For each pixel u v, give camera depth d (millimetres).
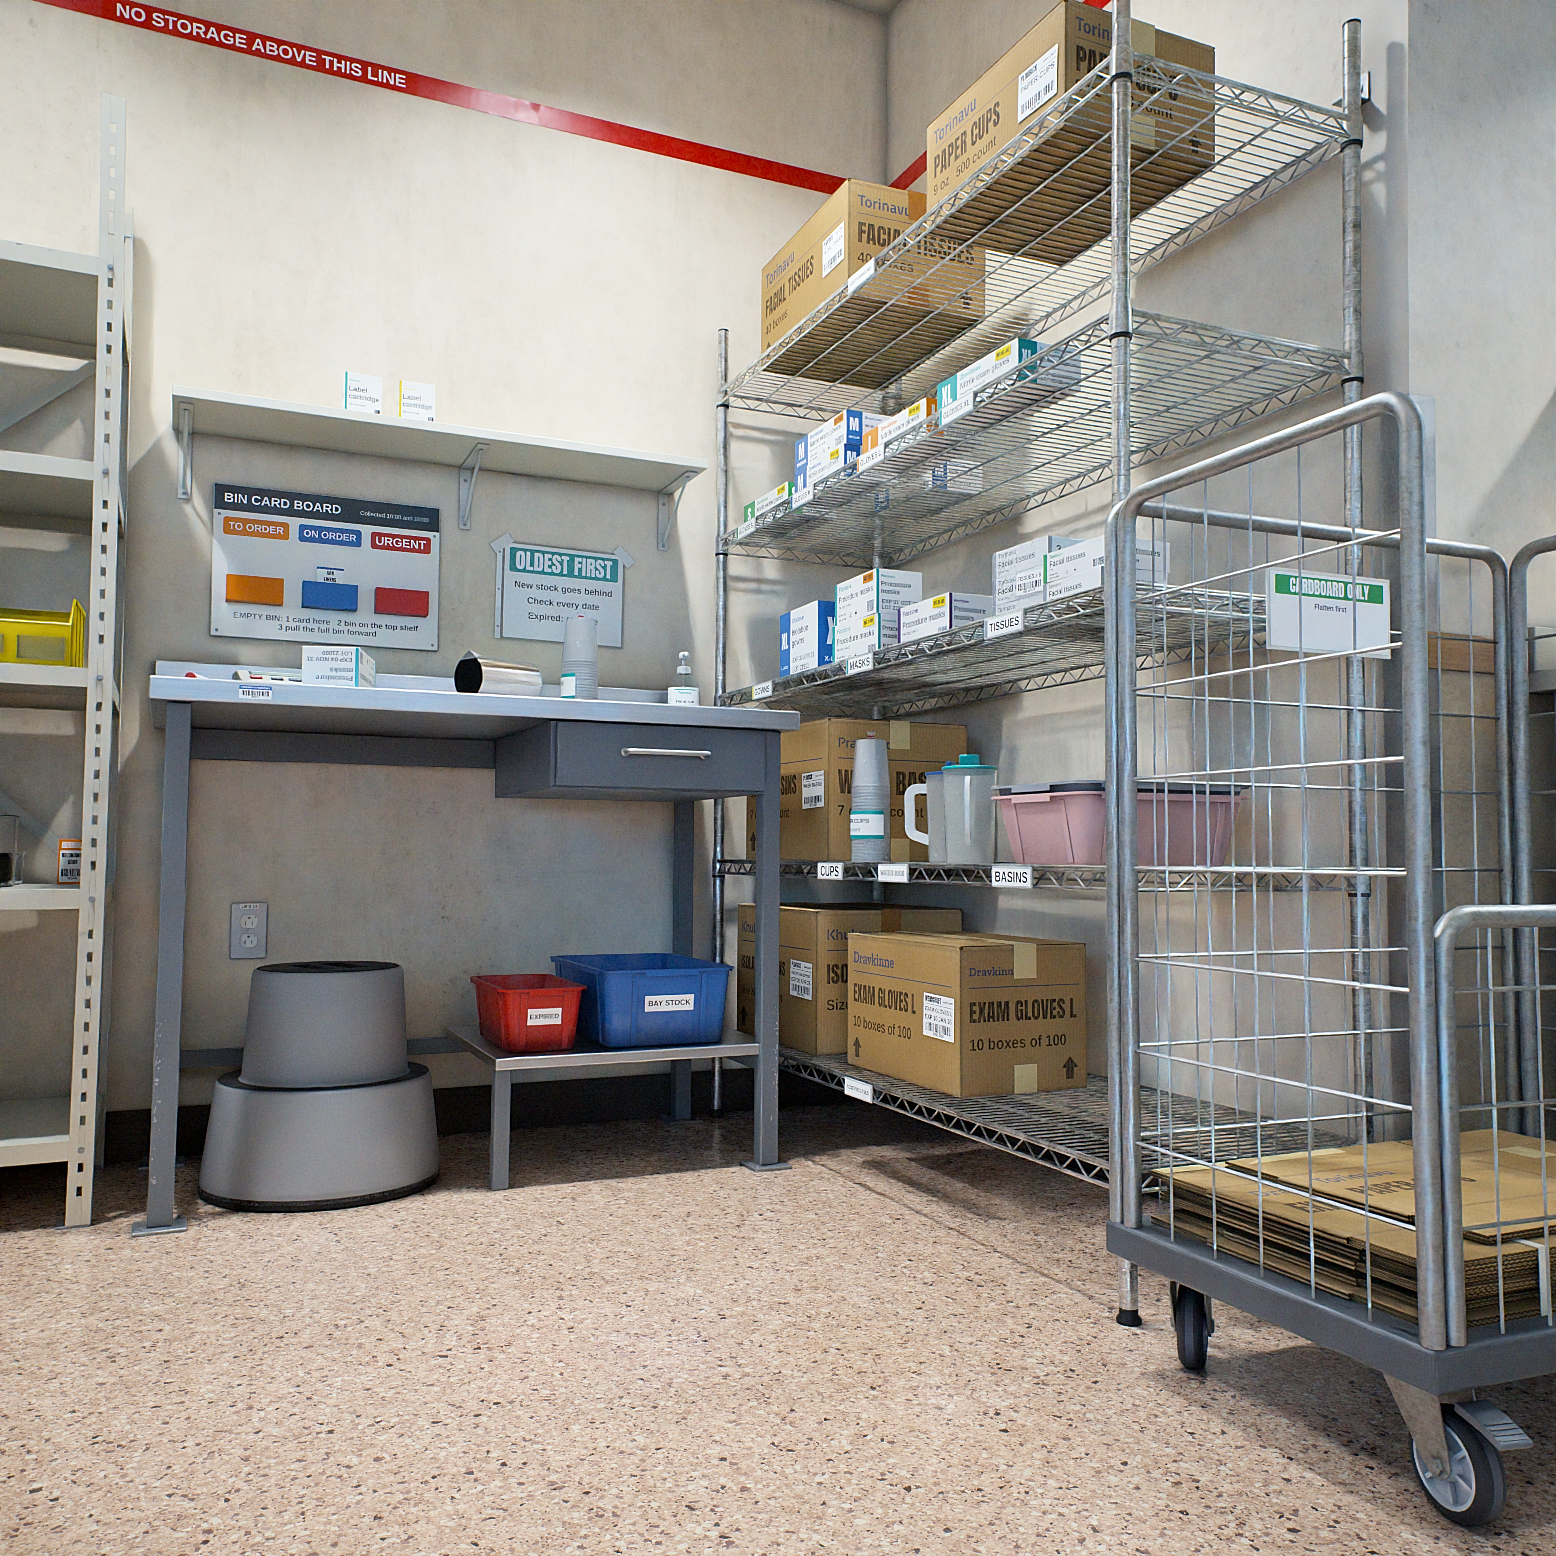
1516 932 1944
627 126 3227
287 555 2856
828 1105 3297
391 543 2945
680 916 3104
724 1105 3203
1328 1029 2097
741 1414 1487
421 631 2962
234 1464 1369
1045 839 2060
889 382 3149
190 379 2805
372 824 2909
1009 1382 1583
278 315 2882
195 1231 2195
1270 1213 1464
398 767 2937
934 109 3299
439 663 2984
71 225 2731
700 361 3276
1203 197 2414
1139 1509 1285
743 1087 3225
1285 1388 1579
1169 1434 1449
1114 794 1670
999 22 3046
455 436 2802
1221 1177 1610
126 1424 1466
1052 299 2823
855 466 2575
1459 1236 1253
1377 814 2024
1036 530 2848
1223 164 2181
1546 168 2139
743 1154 2755
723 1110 3201
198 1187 2419
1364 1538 1241
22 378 2682
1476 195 2073
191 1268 2002
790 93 3412
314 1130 2327
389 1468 1358
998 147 2228
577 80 3182
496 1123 2458
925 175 3329
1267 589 1779
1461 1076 1972
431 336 3012
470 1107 2960
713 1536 1226
